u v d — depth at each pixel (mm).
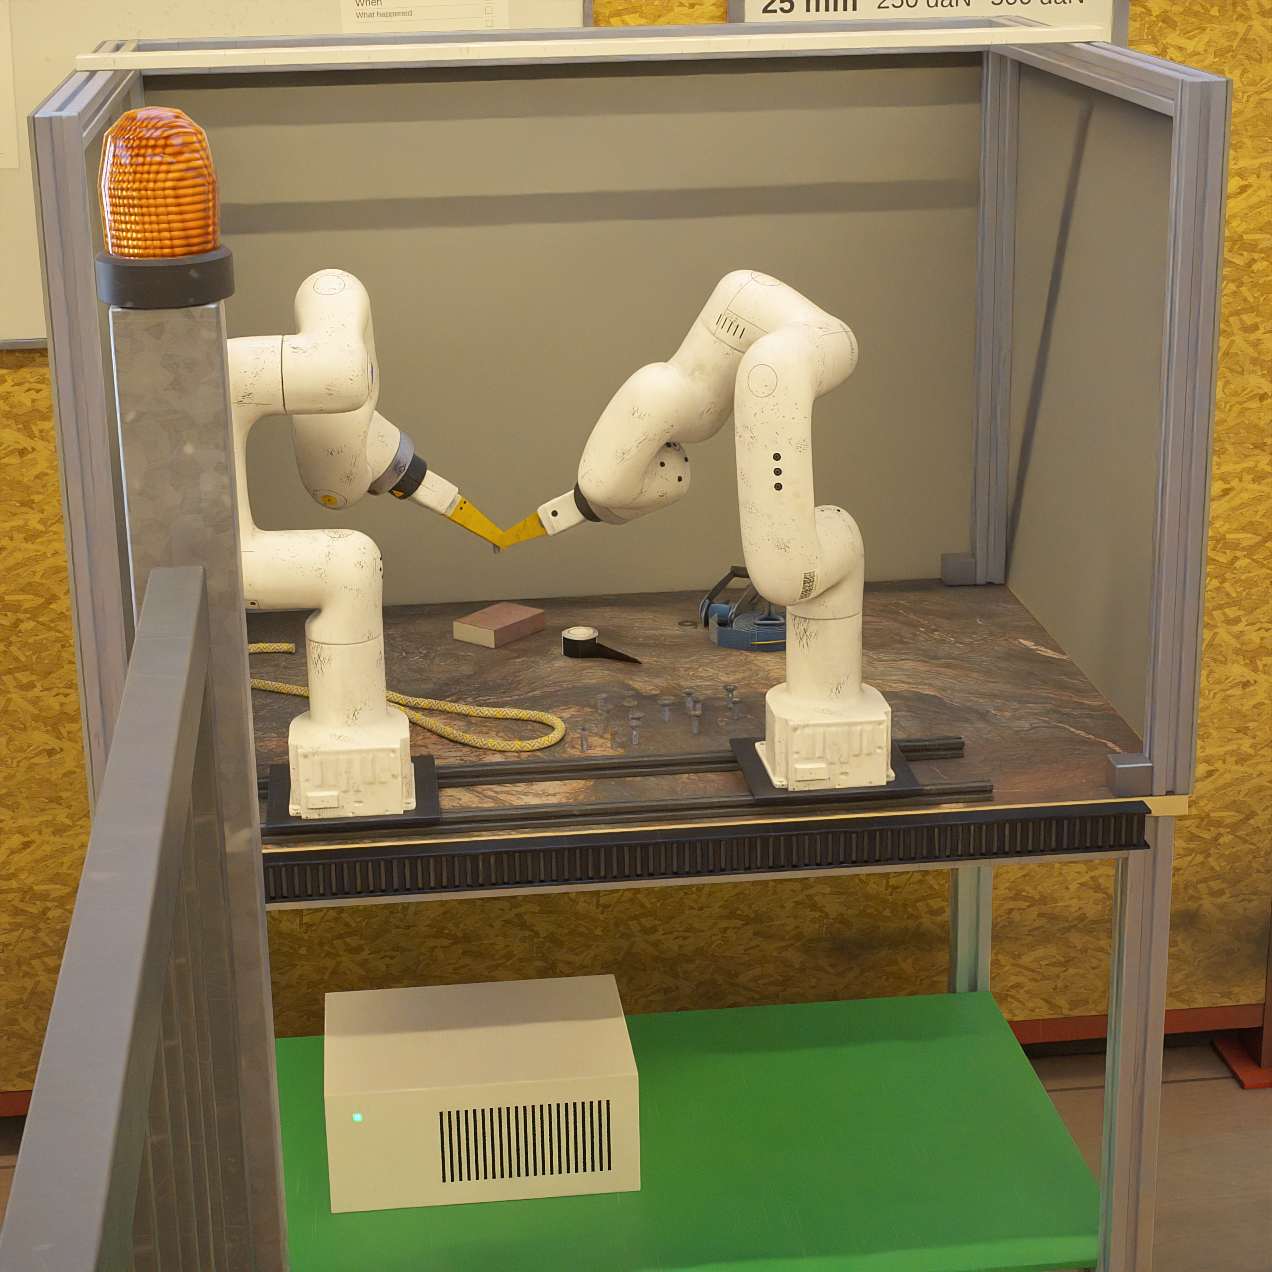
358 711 2604
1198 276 2520
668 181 3240
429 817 2594
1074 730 2874
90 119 2519
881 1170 3116
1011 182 3249
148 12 3153
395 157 3192
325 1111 3000
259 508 3311
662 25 3174
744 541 2543
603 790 2725
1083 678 3044
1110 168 2847
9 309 3245
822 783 2644
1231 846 3697
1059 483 3123
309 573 2554
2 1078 3585
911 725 2899
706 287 3287
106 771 1447
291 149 3175
